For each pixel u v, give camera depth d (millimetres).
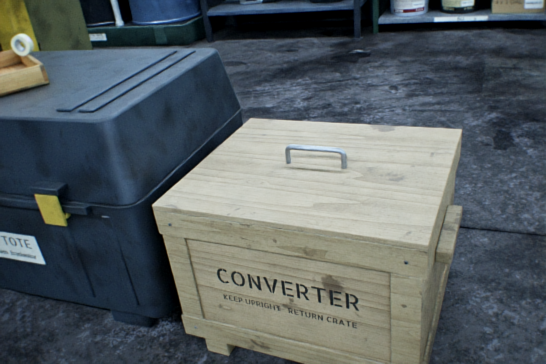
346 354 1050
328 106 2579
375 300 953
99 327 1366
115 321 1379
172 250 1104
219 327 1174
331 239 913
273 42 3846
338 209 962
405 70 2922
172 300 1275
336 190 1024
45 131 1096
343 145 1201
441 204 964
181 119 1260
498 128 2134
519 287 1317
